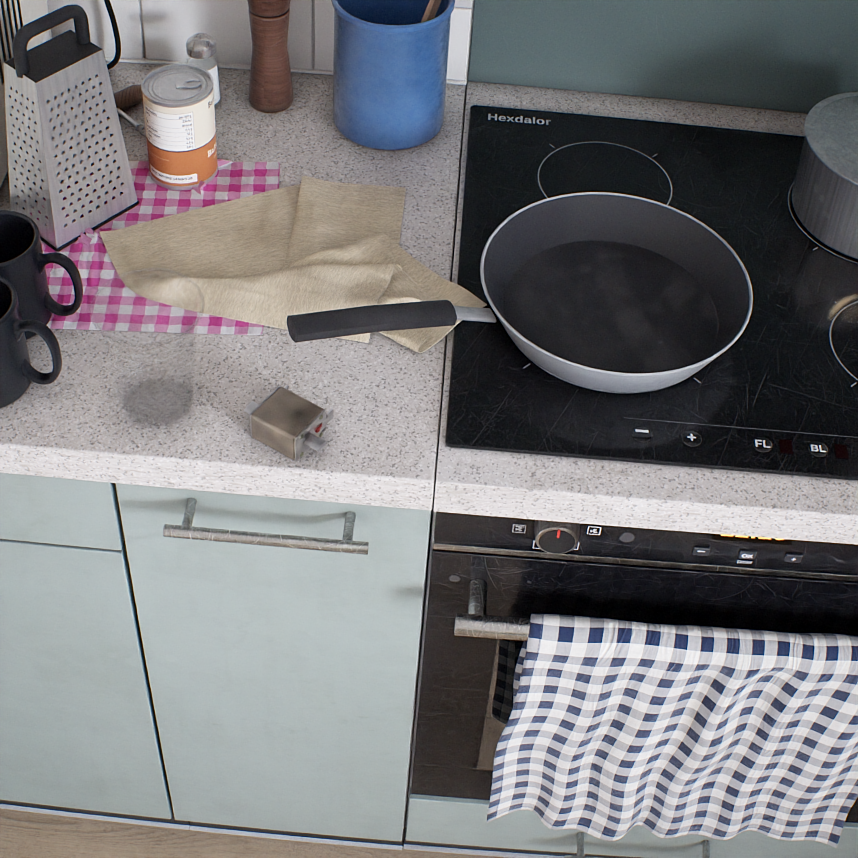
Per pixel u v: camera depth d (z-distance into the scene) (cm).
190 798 179.1
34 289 131.7
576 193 145.0
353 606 146.1
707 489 126.2
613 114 164.2
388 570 141.3
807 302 142.9
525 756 153.4
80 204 142.9
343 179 153.5
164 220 147.4
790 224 151.3
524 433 129.0
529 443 128.2
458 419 129.8
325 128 159.7
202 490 128.5
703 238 142.7
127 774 175.8
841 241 147.1
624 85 165.8
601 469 127.3
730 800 157.2
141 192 150.6
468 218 149.1
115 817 198.8
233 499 135.1
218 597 146.7
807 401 133.4
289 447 125.3
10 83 134.2
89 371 132.6
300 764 170.4
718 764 153.0
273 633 150.7
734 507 125.1
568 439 128.8
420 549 138.5
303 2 160.4
